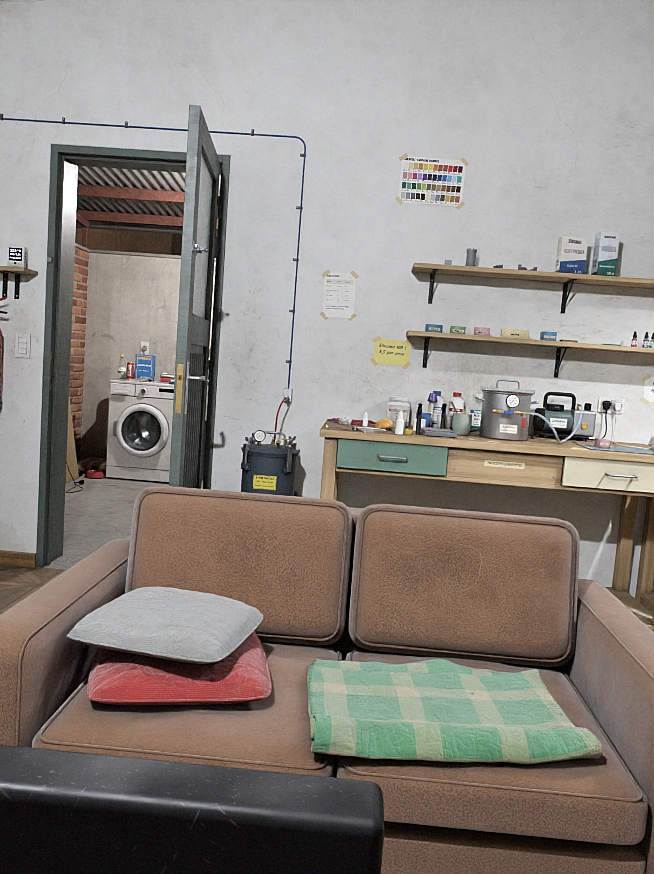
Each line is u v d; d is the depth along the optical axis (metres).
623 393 3.505
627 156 3.401
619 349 3.301
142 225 7.054
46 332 3.618
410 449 2.983
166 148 3.503
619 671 1.518
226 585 1.804
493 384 3.532
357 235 3.497
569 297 3.475
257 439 3.289
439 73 3.407
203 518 1.820
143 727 1.374
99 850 0.210
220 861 0.208
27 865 0.211
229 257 3.538
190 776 0.221
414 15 3.388
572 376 3.510
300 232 3.509
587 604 1.821
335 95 3.440
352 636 1.815
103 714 1.406
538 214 3.446
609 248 3.317
